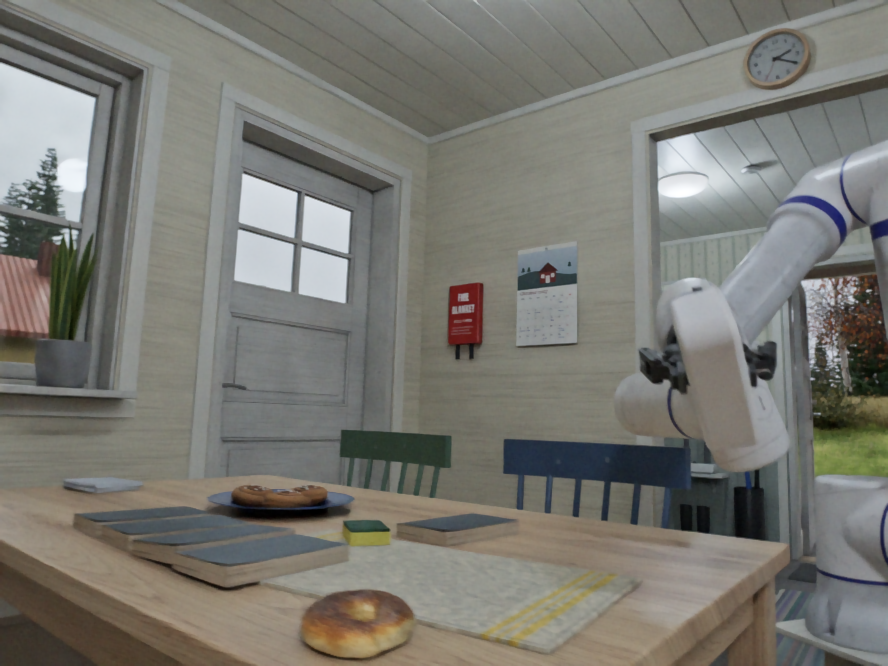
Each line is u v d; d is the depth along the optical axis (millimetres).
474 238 3060
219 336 2307
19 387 1683
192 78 2284
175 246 2193
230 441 2494
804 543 4396
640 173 2546
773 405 797
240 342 2555
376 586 680
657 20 2280
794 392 4465
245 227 2605
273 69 2576
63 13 1929
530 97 2878
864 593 1055
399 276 3085
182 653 529
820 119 2969
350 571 741
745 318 984
